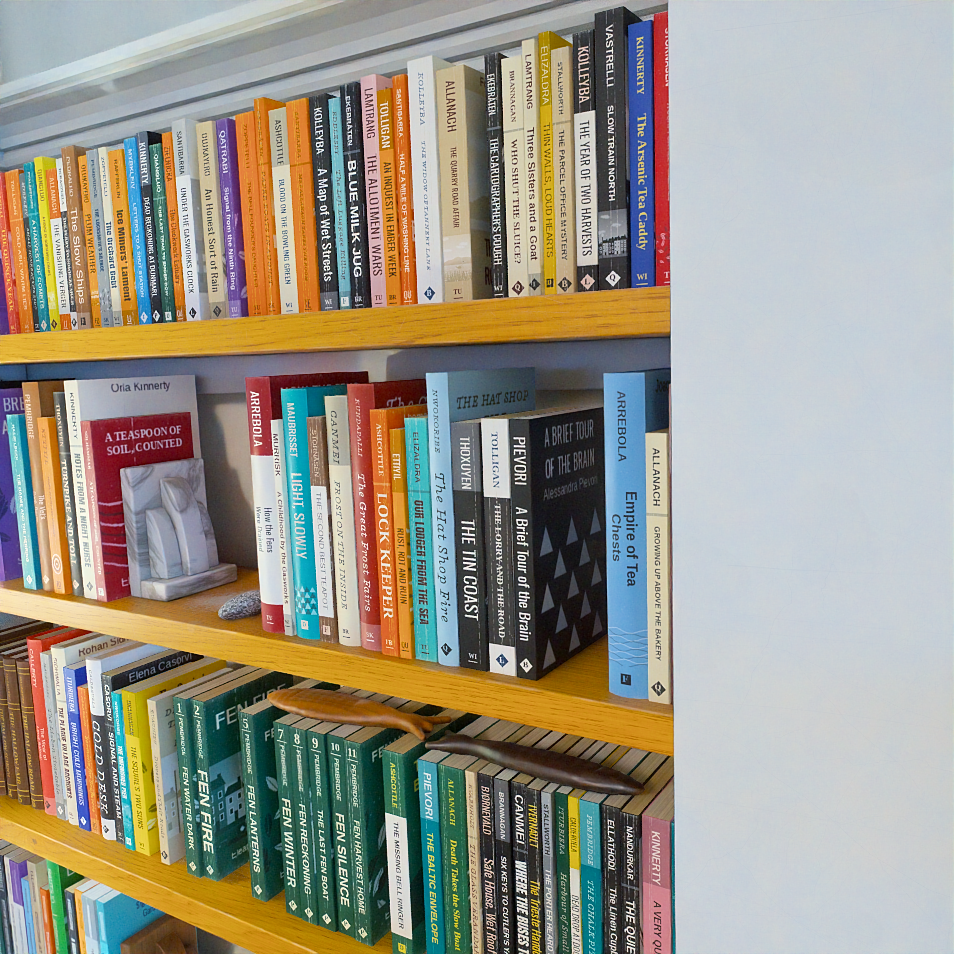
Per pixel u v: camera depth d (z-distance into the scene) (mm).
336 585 784
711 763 405
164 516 971
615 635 643
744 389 375
